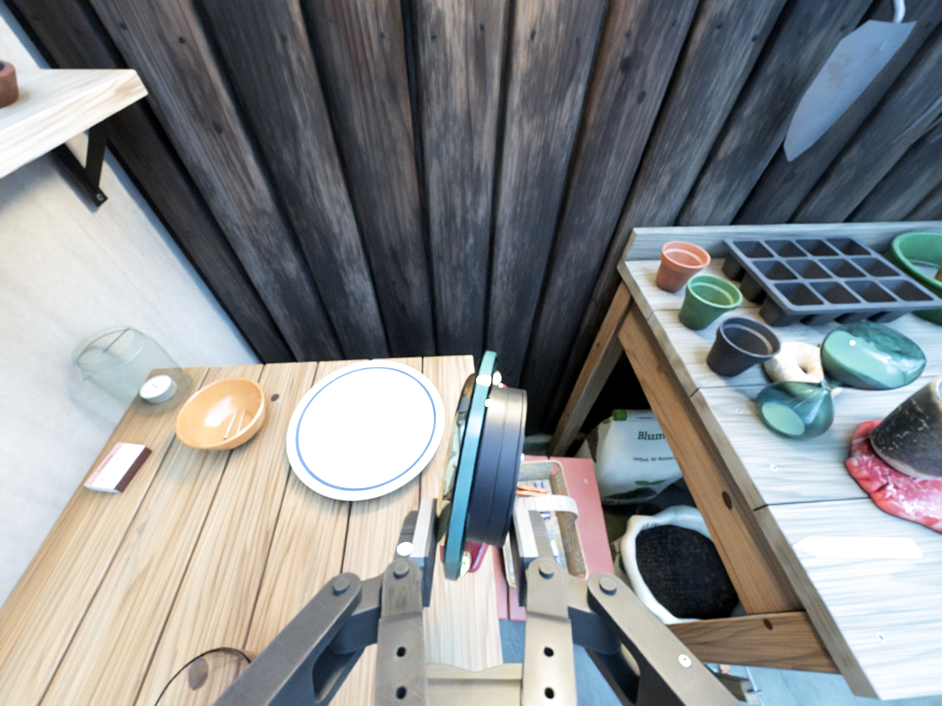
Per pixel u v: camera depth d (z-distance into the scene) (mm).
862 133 510
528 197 541
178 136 450
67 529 387
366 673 317
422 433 454
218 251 579
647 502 1129
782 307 484
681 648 92
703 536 861
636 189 551
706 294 516
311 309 692
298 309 686
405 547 134
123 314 487
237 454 446
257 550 378
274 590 355
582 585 117
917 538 340
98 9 361
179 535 386
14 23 375
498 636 335
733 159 519
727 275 595
